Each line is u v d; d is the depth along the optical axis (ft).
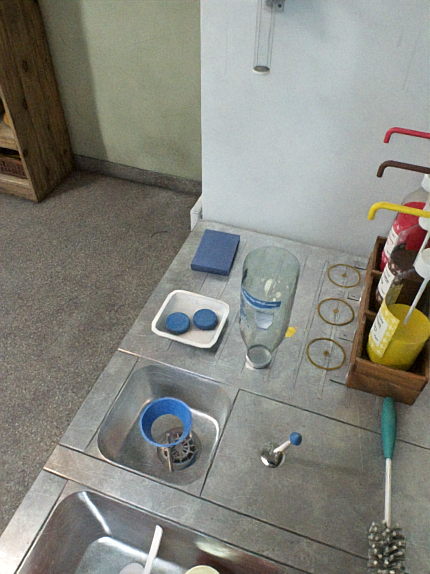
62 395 5.917
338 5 2.468
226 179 3.518
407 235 2.798
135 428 2.843
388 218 3.279
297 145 3.126
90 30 7.407
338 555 2.085
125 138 8.687
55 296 7.103
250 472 2.344
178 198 8.966
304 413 2.580
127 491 2.264
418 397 2.668
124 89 7.964
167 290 3.213
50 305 6.974
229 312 3.085
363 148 2.984
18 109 7.582
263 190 3.473
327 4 2.482
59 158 9.004
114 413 2.612
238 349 2.874
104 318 6.820
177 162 8.662
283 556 2.079
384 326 2.393
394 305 2.551
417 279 2.558
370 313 2.742
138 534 2.469
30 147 8.116
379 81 2.668
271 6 2.475
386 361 2.522
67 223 8.347
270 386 2.695
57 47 7.822
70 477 2.304
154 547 2.203
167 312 3.044
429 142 2.813
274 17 2.456
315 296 3.202
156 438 2.801
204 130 3.289
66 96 8.473
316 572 2.036
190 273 3.337
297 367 2.787
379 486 2.308
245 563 2.187
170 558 2.569
